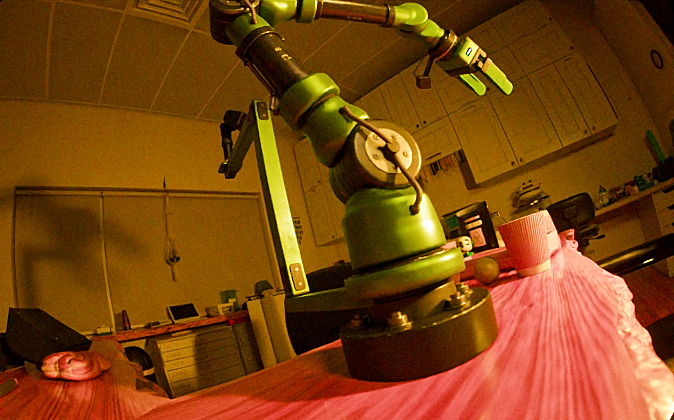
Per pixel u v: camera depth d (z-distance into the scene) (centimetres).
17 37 104.6
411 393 18.9
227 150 77.7
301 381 28.1
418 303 25.6
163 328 193.3
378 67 314.1
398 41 273.6
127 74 208.2
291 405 21.7
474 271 55.0
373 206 27.8
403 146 30.5
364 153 28.9
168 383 167.2
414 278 24.6
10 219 140.7
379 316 27.4
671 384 5.7
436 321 22.1
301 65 32.6
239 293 301.4
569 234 82.6
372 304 28.2
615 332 13.1
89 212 208.3
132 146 251.1
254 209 354.6
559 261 46.3
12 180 147.3
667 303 93.4
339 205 368.2
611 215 187.6
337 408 19.5
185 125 306.9
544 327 21.0
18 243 147.1
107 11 138.0
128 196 243.1
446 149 273.0
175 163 284.9
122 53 183.1
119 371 40.2
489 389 15.2
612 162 188.2
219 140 337.4
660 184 122.7
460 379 18.4
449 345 21.4
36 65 139.0
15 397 18.3
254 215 351.7
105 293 198.9
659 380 6.5
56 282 166.8
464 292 29.6
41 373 34.1
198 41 208.4
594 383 9.7
